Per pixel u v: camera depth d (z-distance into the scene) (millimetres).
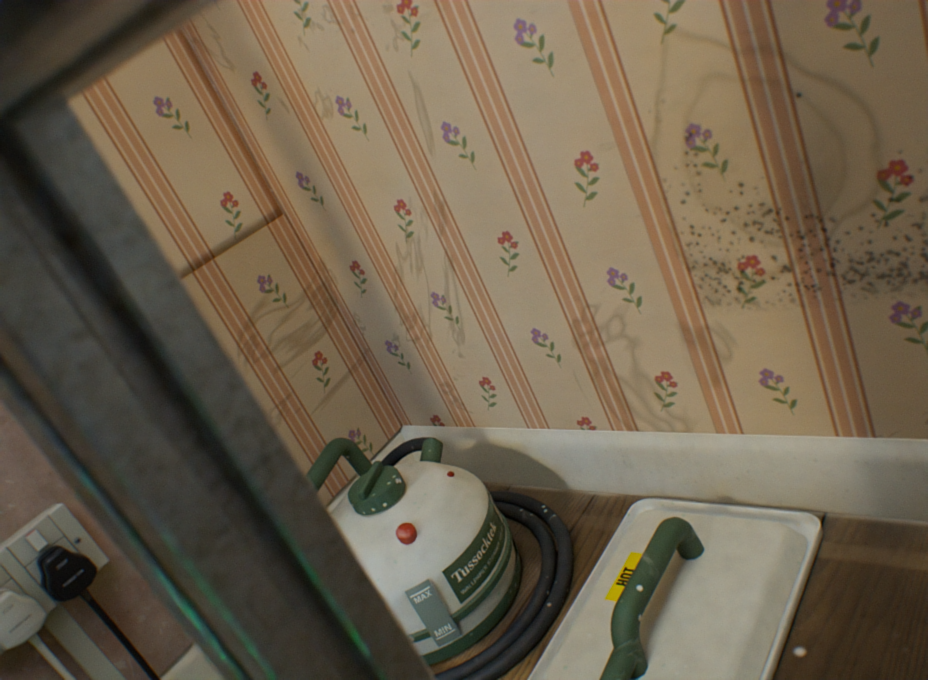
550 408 996
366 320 1105
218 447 219
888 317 679
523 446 1054
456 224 900
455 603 843
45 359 182
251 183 1024
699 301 777
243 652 225
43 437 210
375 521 871
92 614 853
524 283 895
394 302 1046
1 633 747
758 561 767
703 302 776
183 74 958
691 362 828
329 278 1096
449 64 778
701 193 709
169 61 945
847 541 784
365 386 1158
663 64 659
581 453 995
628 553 852
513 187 823
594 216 788
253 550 233
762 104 634
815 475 808
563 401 975
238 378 220
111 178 195
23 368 185
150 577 234
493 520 894
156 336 202
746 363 790
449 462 1177
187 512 207
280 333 1049
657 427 911
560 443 1010
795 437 807
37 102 166
